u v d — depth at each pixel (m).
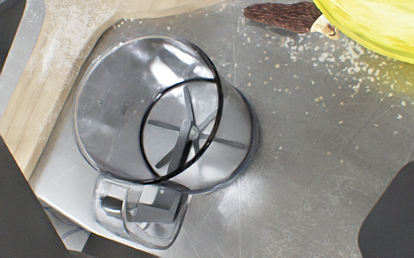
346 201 0.378
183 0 0.438
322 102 0.398
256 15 0.413
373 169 0.377
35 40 0.492
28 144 0.458
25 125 0.462
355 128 0.386
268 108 0.410
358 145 0.383
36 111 0.462
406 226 0.111
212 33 0.437
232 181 0.403
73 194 0.448
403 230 0.112
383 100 0.384
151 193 0.426
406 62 0.384
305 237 0.382
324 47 0.405
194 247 0.407
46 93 0.462
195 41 0.440
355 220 0.374
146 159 0.423
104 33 0.470
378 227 0.121
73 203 0.447
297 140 0.398
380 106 0.384
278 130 0.404
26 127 0.462
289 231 0.387
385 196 0.124
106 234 0.432
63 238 0.506
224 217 0.404
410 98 0.378
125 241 0.425
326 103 0.396
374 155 0.378
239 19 0.432
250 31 0.427
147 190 0.428
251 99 0.415
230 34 0.432
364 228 0.126
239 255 0.395
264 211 0.395
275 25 0.413
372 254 0.119
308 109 0.400
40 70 0.469
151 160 0.423
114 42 0.465
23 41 0.497
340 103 0.393
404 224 0.112
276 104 0.408
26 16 0.501
